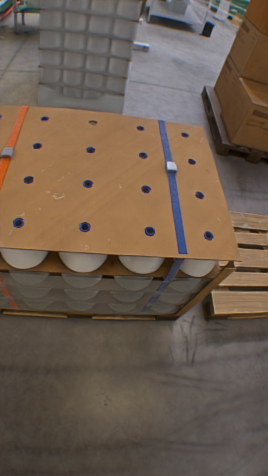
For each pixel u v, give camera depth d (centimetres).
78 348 150.7
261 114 222.7
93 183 106.0
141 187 109.1
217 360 160.1
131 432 132.0
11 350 142.9
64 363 145.0
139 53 362.9
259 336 172.7
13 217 92.1
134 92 297.5
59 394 136.1
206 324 171.2
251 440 137.0
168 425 136.6
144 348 157.2
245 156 267.4
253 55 221.6
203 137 135.4
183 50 402.5
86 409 134.6
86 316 154.7
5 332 147.2
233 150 272.8
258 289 191.4
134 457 125.3
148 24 451.8
